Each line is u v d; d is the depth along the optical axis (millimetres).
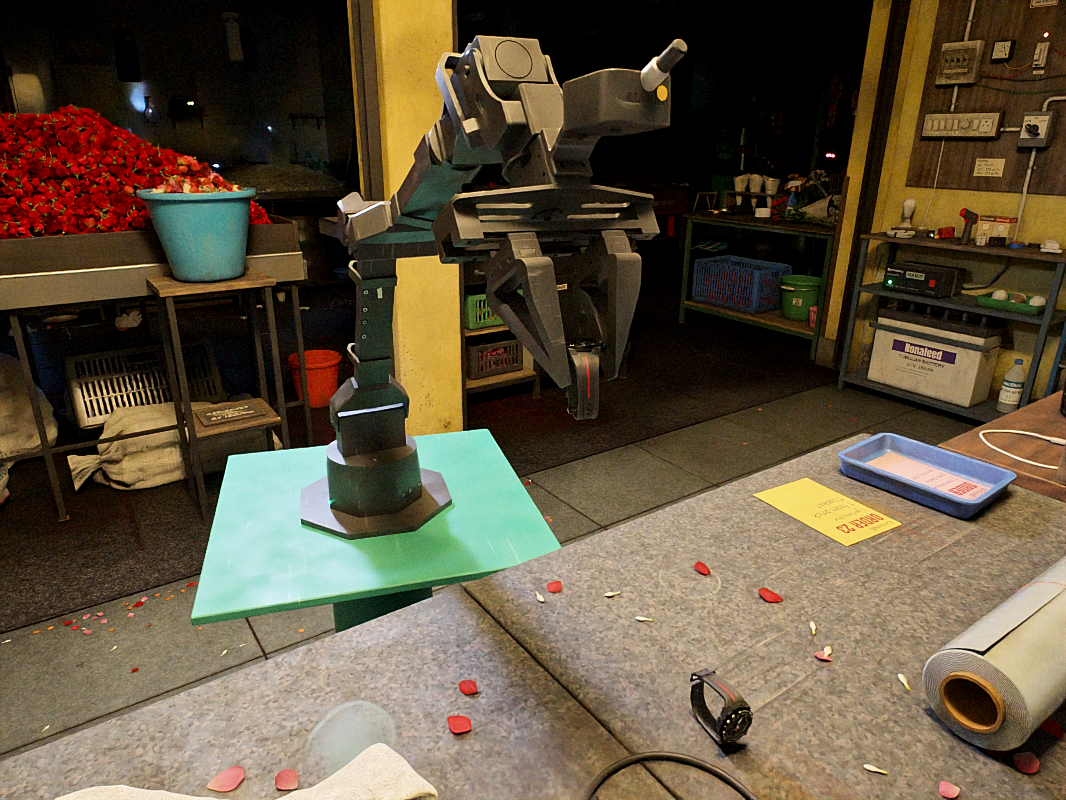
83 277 2203
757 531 830
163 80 7955
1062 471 1034
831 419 3335
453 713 564
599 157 10341
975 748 536
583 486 2673
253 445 2785
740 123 9537
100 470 2632
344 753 526
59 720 1587
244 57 5608
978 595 716
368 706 570
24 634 1858
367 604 986
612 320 448
